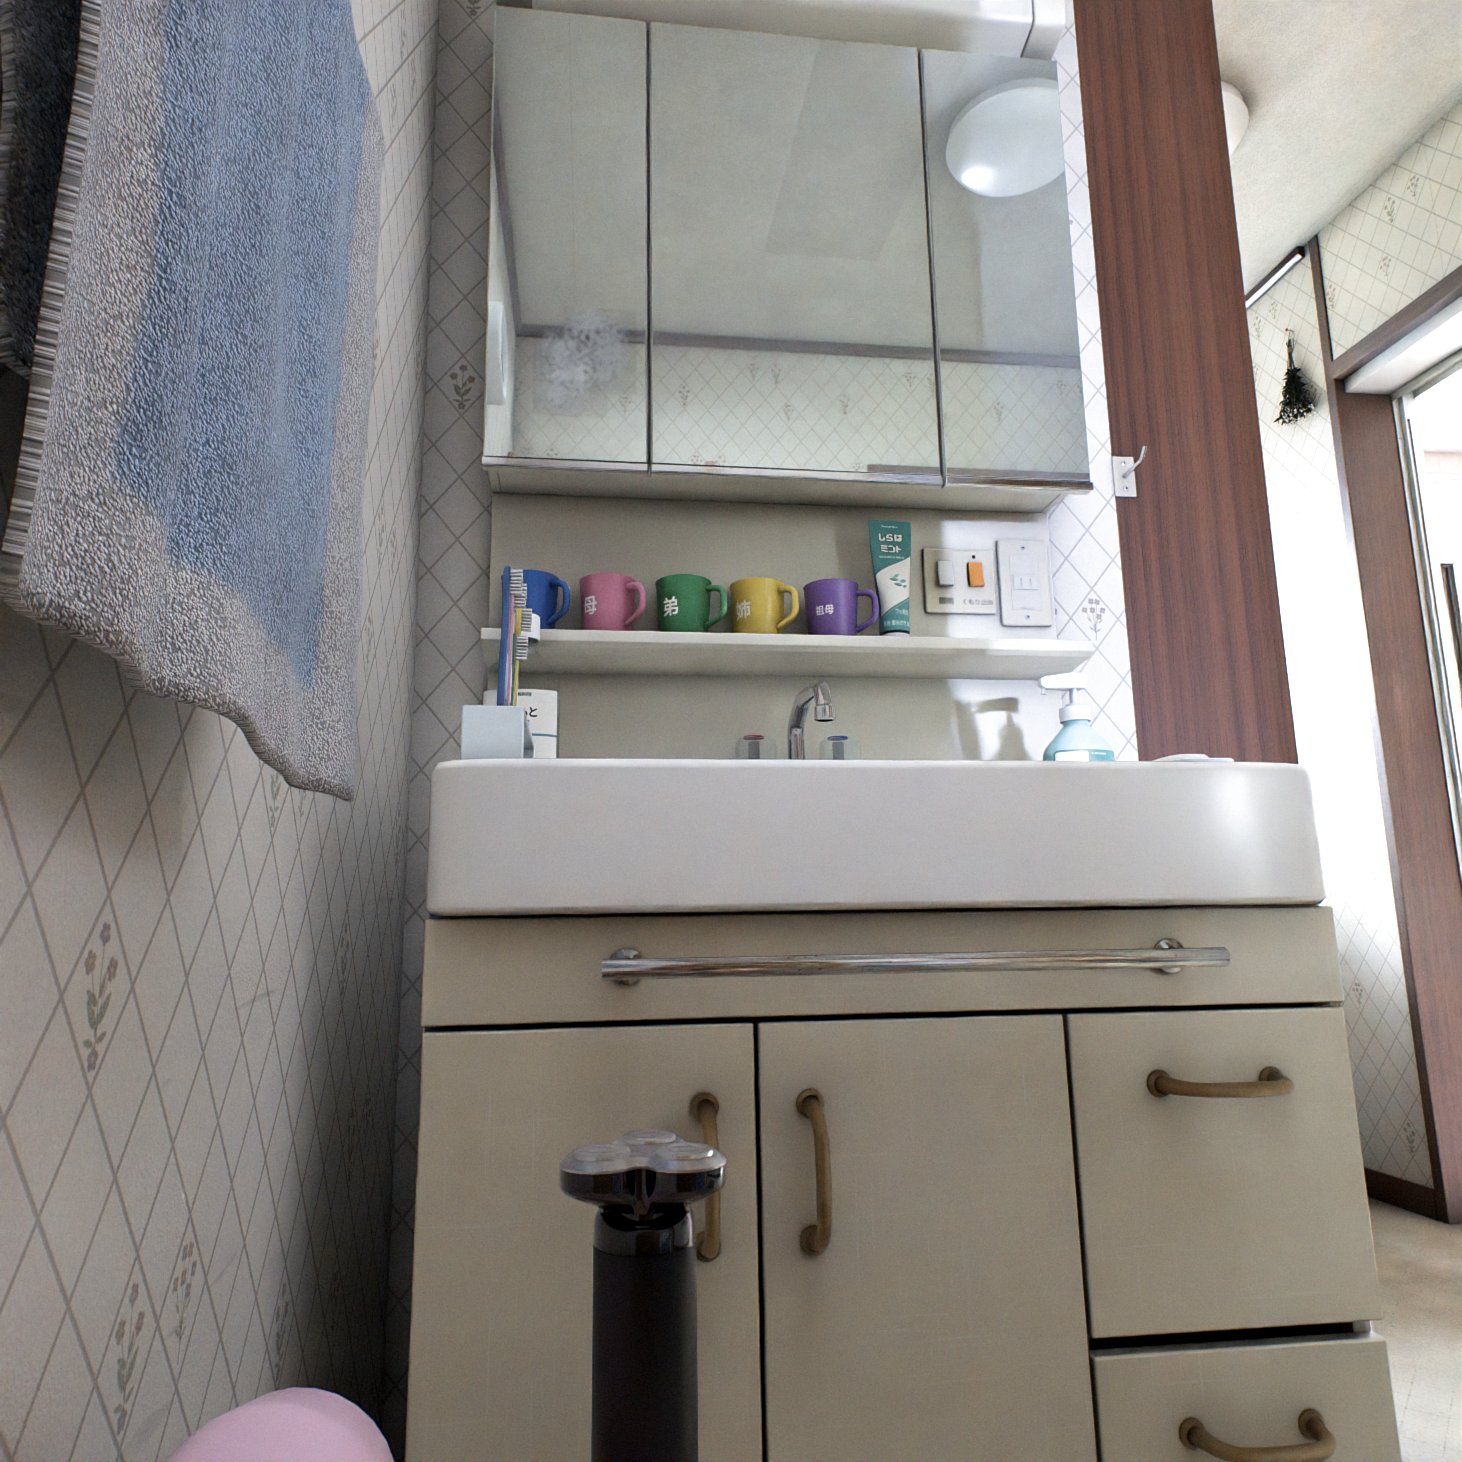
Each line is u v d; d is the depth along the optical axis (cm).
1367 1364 80.8
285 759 47.0
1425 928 234.2
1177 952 79.5
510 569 92.5
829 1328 76.1
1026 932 83.5
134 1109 50.0
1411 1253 203.9
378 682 107.0
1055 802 84.2
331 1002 88.5
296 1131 78.2
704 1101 77.2
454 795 78.6
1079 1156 80.8
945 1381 76.5
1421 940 233.5
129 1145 49.6
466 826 78.0
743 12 135.8
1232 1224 81.4
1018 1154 80.2
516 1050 76.7
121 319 31.2
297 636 50.1
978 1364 77.0
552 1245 74.6
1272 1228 81.7
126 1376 49.7
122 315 31.2
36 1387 41.5
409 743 125.9
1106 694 141.0
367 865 102.4
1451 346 238.0
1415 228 234.3
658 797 80.0
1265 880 85.4
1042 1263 78.9
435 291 138.9
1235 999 84.8
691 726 130.8
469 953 77.6
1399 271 238.6
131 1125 49.7
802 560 136.9
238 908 64.6
